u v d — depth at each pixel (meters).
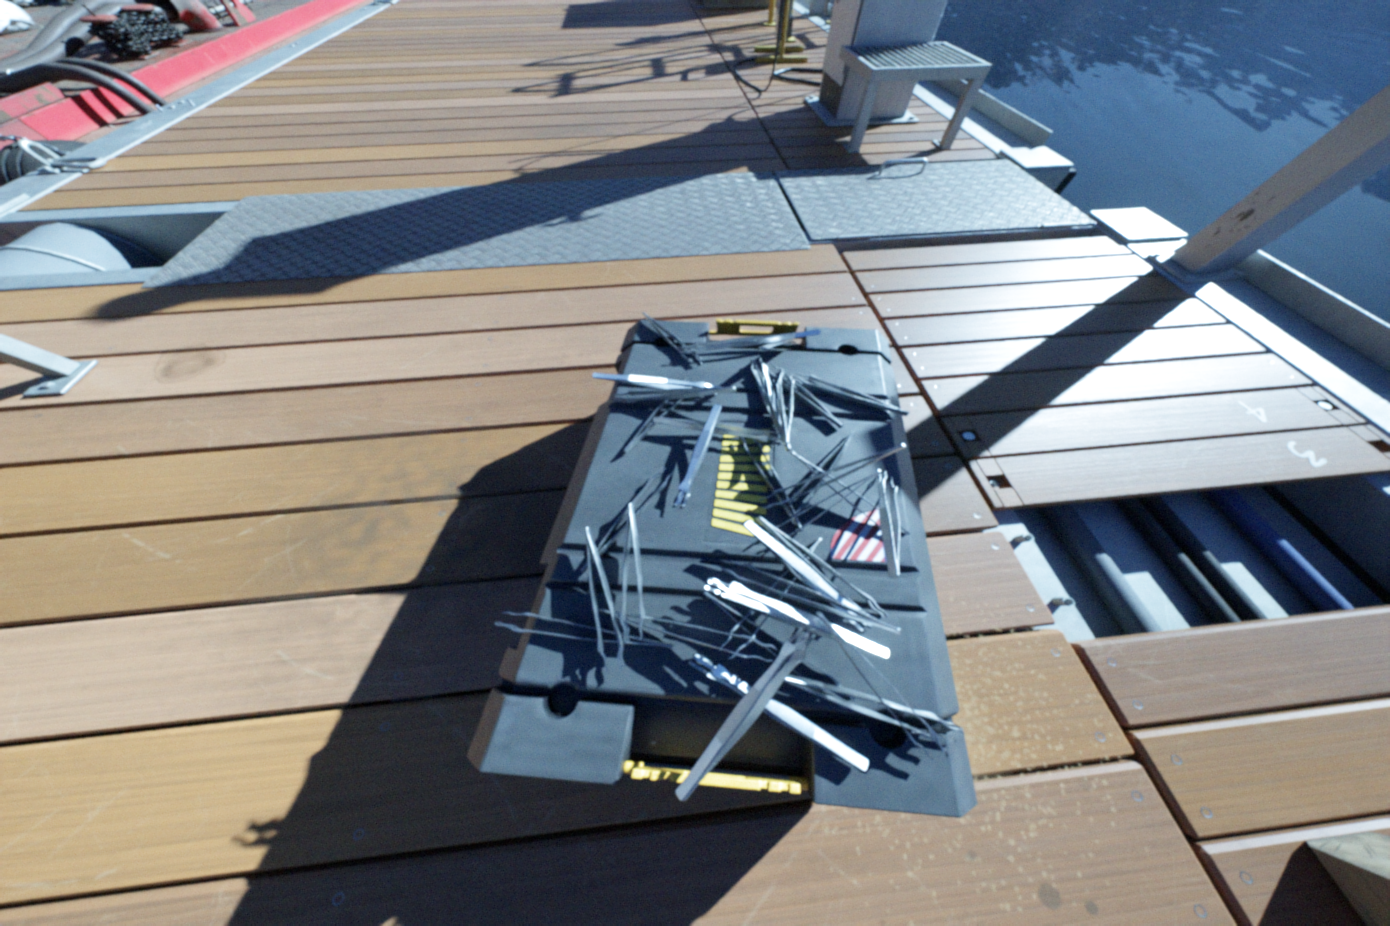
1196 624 0.547
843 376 0.424
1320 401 0.631
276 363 0.682
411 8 2.606
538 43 2.022
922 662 0.269
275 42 2.438
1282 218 0.692
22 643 0.432
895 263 0.849
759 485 0.348
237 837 0.343
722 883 0.326
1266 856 0.334
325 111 1.433
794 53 1.878
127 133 1.313
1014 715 0.390
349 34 2.163
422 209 0.990
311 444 0.588
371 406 0.626
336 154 1.206
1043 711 0.392
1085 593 0.571
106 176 1.124
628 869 0.331
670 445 0.373
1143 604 0.532
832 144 1.234
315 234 0.922
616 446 0.373
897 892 0.323
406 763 0.371
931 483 0.541
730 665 0.268
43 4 2.751
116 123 1.639
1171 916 0.315
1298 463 0.557
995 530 0.529
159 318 0.754
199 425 0.605
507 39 2.075
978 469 0.554
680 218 0.957
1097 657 0.419
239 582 0.469
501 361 0.682
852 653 0.272
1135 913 0.316
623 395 0.409
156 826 0.347
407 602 0.454
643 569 0.306
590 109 1.432
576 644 0.276
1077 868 0.330
